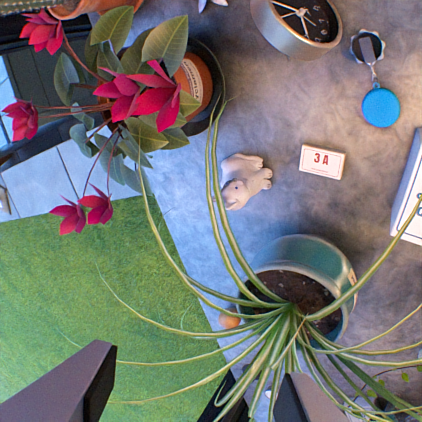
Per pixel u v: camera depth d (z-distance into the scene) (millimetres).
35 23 265
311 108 376
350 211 409
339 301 238
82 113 358
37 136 1876
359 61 325
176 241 569
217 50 393
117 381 3463
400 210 319
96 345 106
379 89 322
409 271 404
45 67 1251
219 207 294
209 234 529
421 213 309
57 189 1377
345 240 429
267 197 455
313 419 85
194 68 369
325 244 384
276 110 396
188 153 480
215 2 355
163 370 2825
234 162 425
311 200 428
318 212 430
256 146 429
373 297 446
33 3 286
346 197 404
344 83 346
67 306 3098
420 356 434
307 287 377
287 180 431
